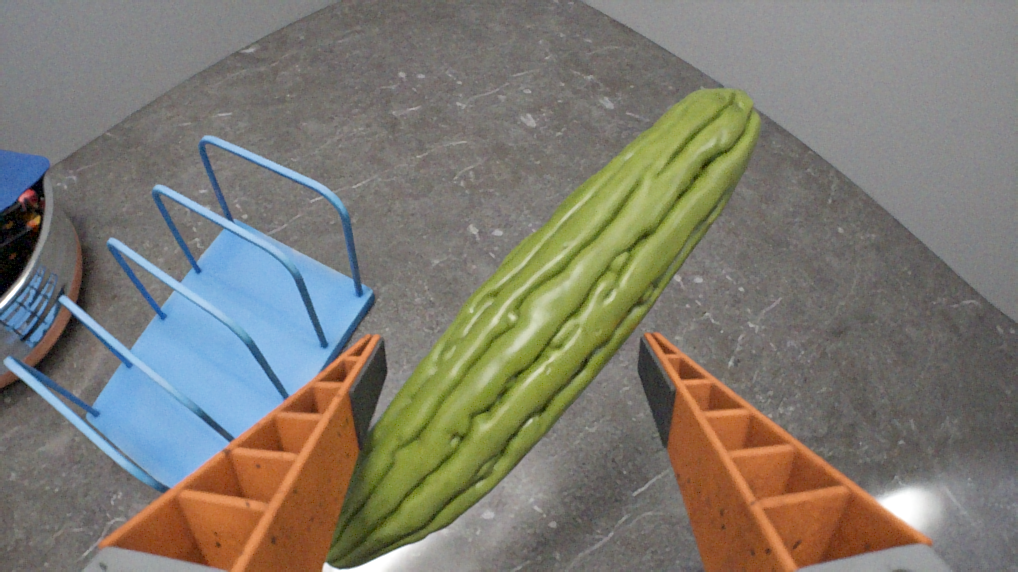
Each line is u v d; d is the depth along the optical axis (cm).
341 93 64.7
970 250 58.7
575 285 12.6
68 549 33.6
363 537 12.2
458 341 12.9
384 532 12.1
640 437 45.9
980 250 57.6
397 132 61.9
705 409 11.4
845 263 59.7
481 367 12.1
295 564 7.5
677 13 72.6
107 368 42.4
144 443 38.0
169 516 6.9
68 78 49.5
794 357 51.8
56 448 37.5
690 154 14.1
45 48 45.8
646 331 51.6
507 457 12.5
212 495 7.2
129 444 37.6
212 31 62.3
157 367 41.7
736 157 14.9
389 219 55.2
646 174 13.7
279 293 47.3
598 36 77.6
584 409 46.8
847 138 65.0
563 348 12.4
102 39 50.1
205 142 39.3
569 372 12.4
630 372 49.2
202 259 48.1
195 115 60.6
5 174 38.4
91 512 35.4
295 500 7.9
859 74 58.2
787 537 7.3
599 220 13.3
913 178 60.3
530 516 41.4
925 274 61.0
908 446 47.3
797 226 61.7
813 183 66.5
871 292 57.9
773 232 60.6
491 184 59.1
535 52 73.2
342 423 10.7
